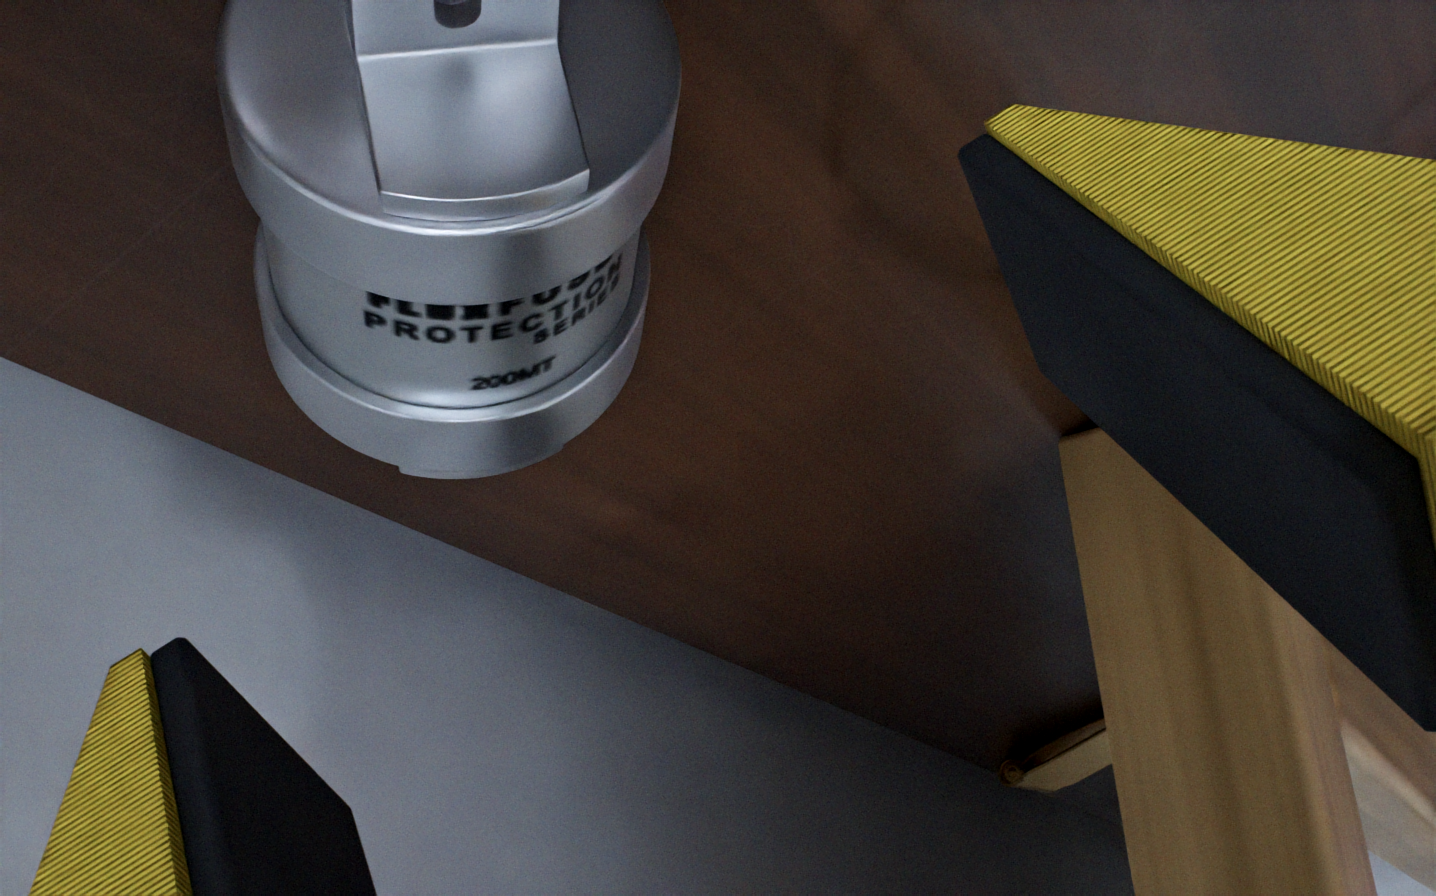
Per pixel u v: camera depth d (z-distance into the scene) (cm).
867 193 15.8
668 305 16.6
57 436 18.5
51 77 12.1
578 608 27.3
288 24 10.6
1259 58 15.4
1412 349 6.3
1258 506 7.4
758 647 25.2
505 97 10.3
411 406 11.9
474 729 23.1
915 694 28.9
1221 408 7.1
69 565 17.8
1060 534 24.2
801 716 33.4
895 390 19.2
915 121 15.0
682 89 13.9
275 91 10.3
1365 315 6.5
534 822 23.5
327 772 20.0
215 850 7.1
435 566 24.1
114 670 8.2
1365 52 15.7
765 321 17.3
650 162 10.6
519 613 25.5
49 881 7.3
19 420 18.1
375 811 20.5
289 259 11.2
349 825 9.0
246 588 20.2
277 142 10.2
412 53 10.3
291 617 20.7
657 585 22.3
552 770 24.4
